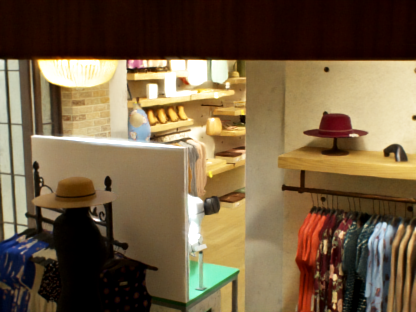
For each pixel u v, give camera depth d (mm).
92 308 3125
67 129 6307
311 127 3790
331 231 3304
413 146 3520
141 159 4184
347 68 3631
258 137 4057
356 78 3615
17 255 3922
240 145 10519
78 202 3052
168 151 4071
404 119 3521
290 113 3841
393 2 431
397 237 3108
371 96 3590
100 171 4370
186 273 4161
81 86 4726
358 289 3421
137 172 4217
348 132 3439
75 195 3058
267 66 3953
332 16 452
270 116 3995
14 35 601
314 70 3727
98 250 3086
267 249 4149
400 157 3259
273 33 476
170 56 522
